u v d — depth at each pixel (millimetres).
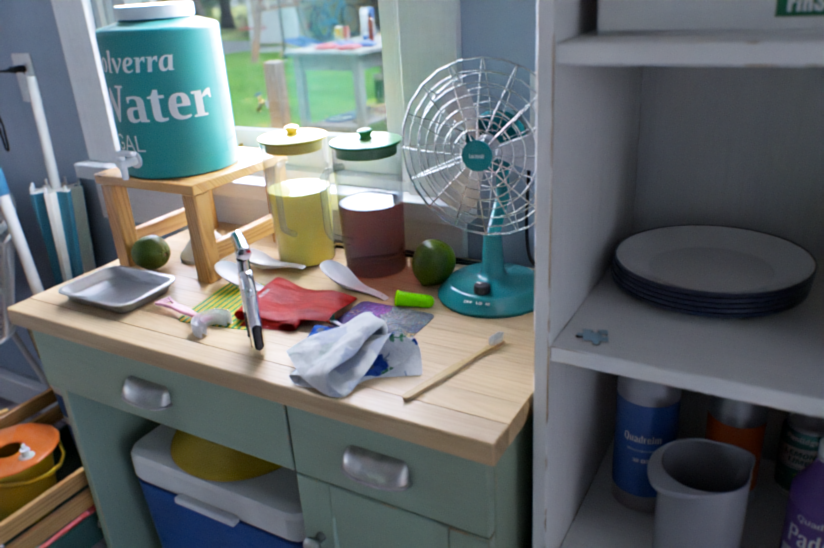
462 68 1137
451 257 1118
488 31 1094
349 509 949
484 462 770
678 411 958
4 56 1710
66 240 1715
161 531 1368
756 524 977
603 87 820
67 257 1726
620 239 1011
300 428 936
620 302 870
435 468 839
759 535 958
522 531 947
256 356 961
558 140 707
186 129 1152
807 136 911
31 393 2254
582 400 952
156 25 1096
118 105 1147
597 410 1042
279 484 1194
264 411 961
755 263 887
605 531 982
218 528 1253
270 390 906
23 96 1724
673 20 654
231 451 1229
